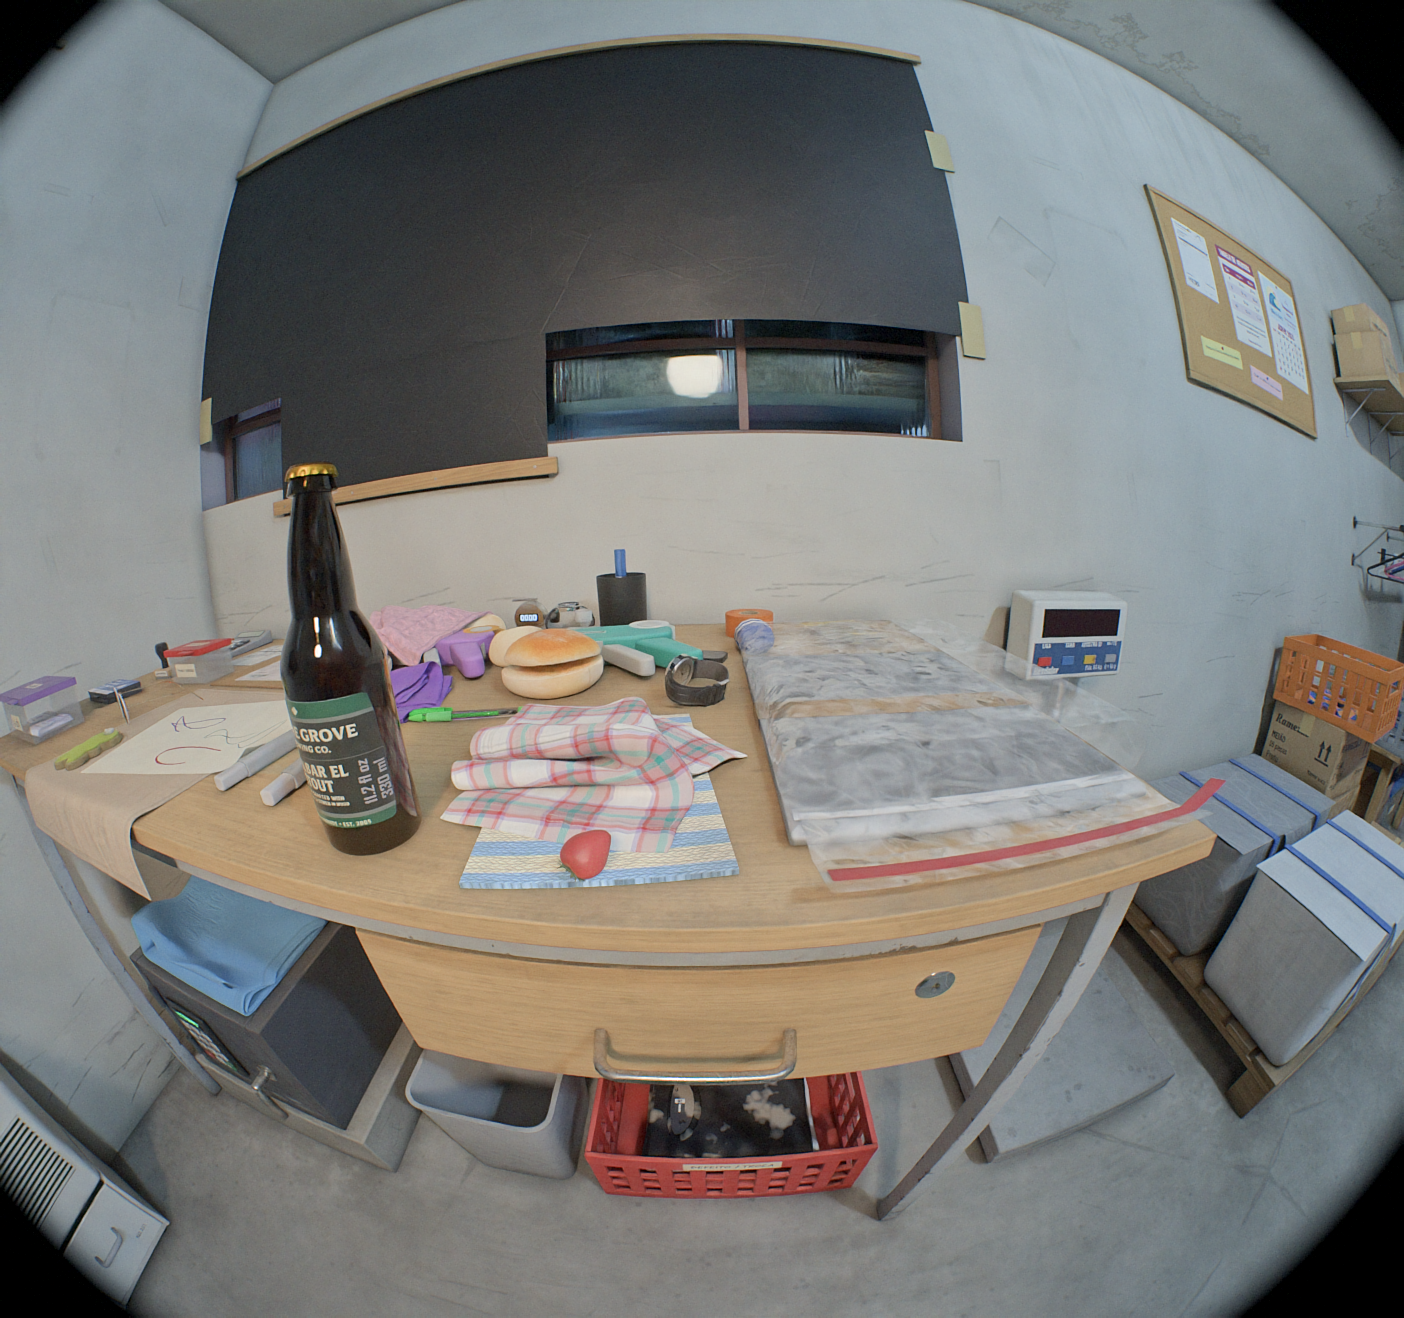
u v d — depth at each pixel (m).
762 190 0.697
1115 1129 0.442
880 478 0.832
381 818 0.254
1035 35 0.462
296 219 0.694
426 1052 0.567
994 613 0.882
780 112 0.641
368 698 0.245
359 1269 0.271
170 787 0.294
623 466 0.844
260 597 0.923
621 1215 0.493
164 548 0.767
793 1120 0.644
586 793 0.327
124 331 0.513
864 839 0.252
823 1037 0.280
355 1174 0.465
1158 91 0.431
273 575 0.910
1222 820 0.695
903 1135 0.603
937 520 0.845
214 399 0.803
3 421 0.275
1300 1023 0.273
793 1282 0.351
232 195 0.648
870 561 0.869
